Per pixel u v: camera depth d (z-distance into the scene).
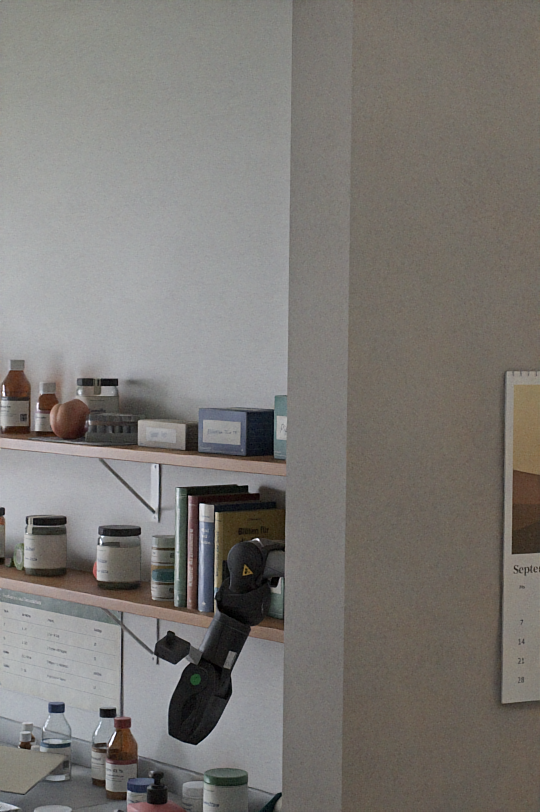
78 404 3.847
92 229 4.040
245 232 3.674
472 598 2.658
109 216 3.995
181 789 3.817
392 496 2.591
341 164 2.553
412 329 2.595
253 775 3.681
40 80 4.173
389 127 2.566
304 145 2.606
